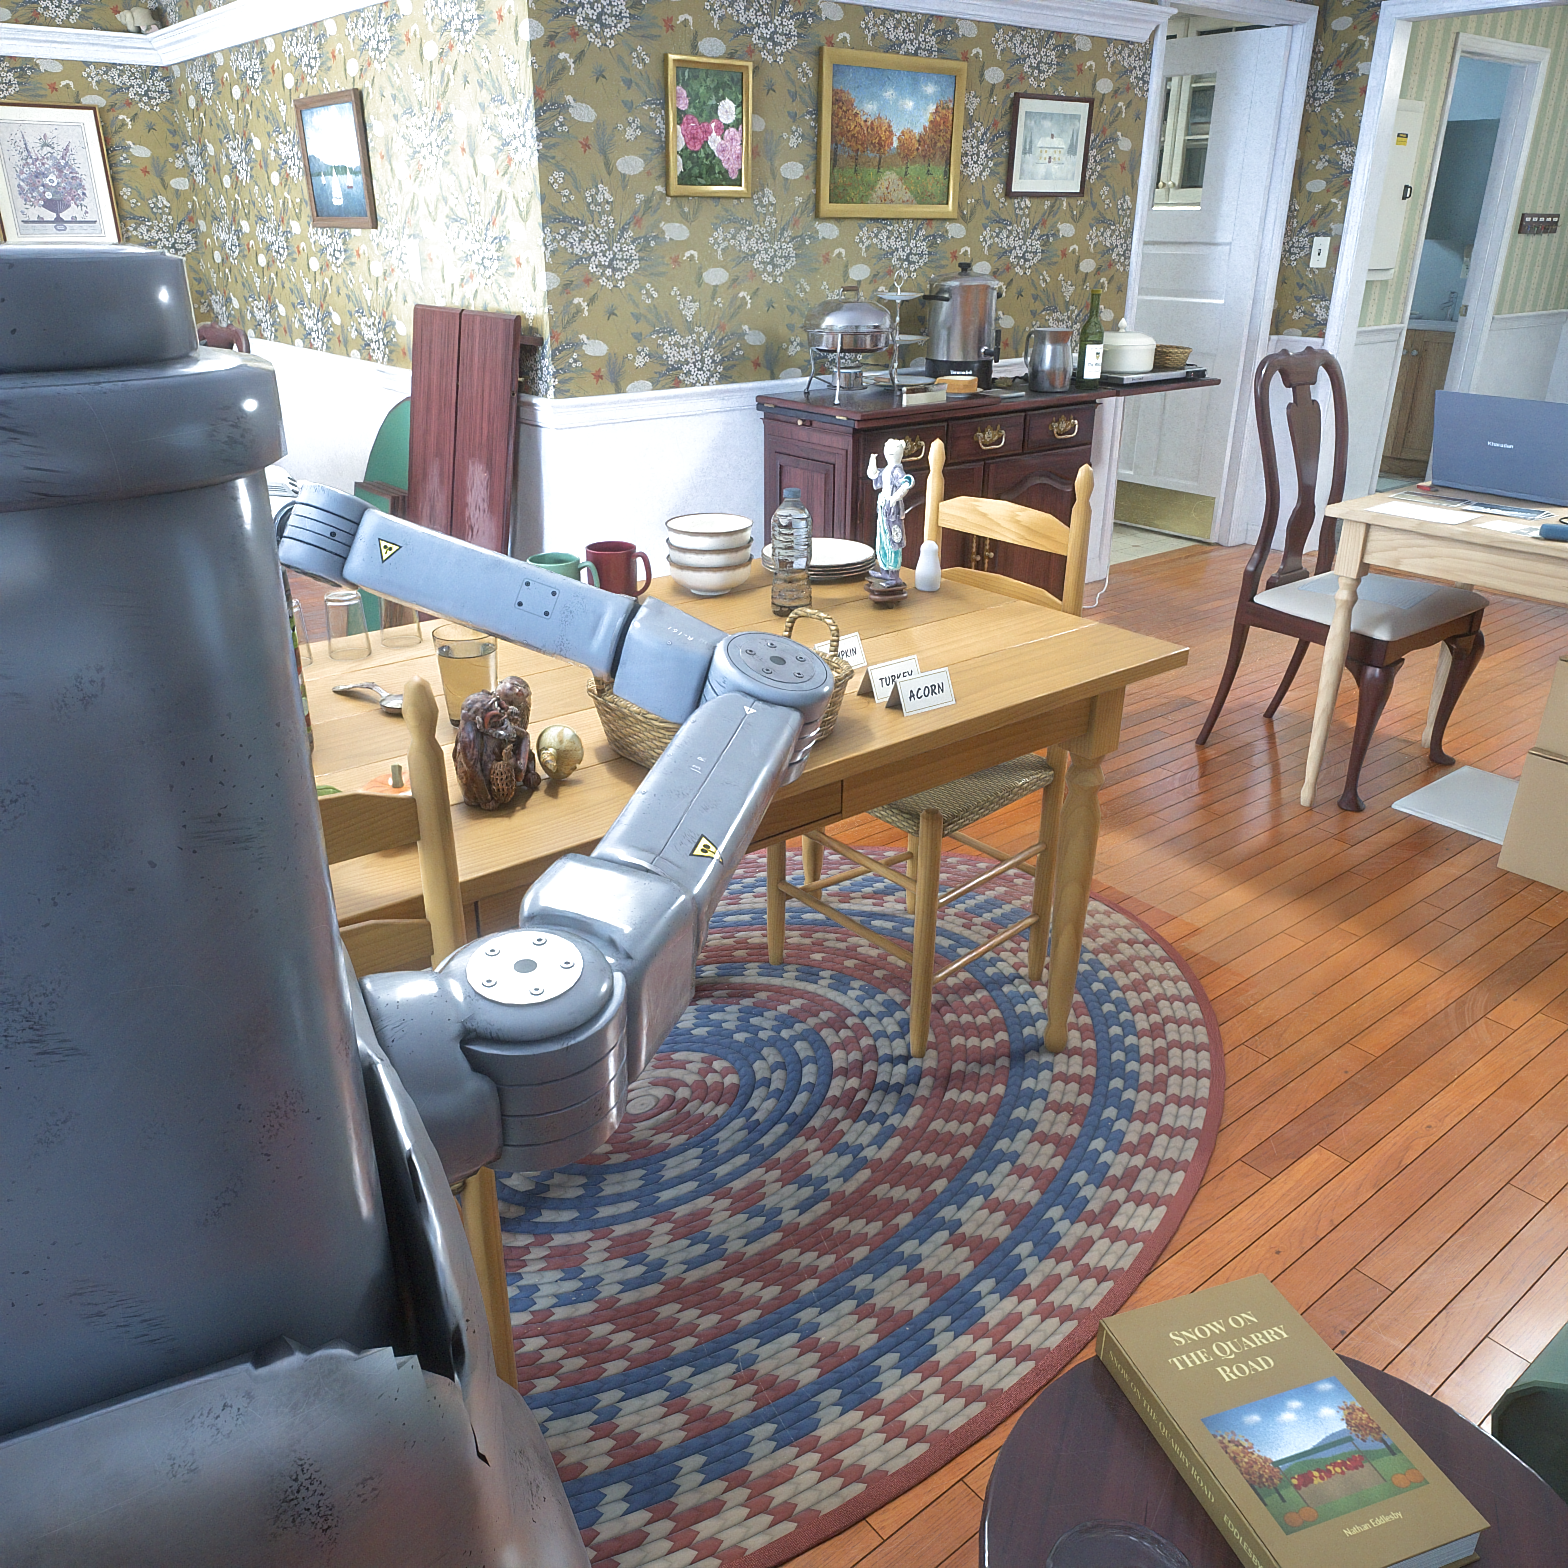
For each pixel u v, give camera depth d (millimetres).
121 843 367
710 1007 2348
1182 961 2499
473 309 3641
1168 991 2401
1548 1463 875
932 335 3936
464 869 1266
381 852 1300
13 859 353
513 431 3411
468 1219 1321
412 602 1153
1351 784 3163
